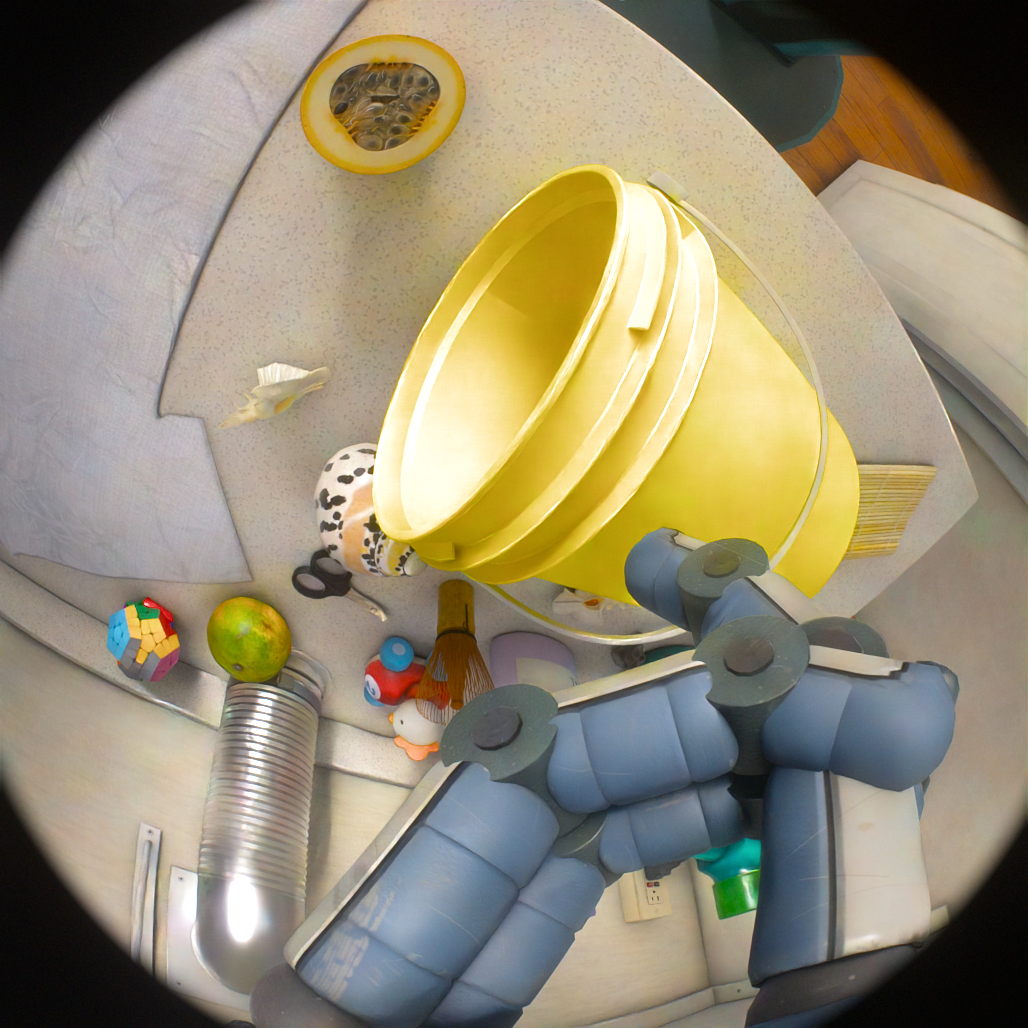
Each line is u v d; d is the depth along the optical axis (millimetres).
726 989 534
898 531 438
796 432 194
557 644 493
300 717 454
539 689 61
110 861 297
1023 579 482
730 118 212
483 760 54
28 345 234
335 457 336
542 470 152
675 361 151
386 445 259
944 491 419
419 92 172
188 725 468
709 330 148
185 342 273
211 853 316
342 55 141
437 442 275
